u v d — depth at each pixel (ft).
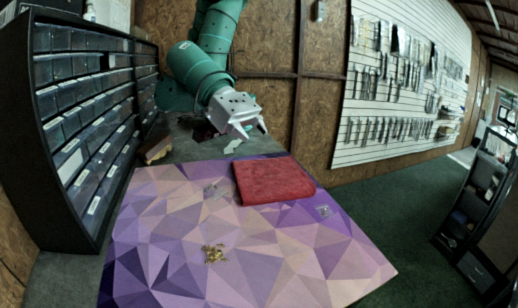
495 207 2.018
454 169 7.750
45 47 0.458
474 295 1.875
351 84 4.855
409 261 3.596
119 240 0.903
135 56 1.892
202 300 0.684
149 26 3.082
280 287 0.760
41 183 0.524
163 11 3.026
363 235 1.012
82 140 0.885
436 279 2.873
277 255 0.925
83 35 0.763
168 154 1.876
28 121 0.412
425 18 4.452
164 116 3.092
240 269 0.846
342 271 0.813
